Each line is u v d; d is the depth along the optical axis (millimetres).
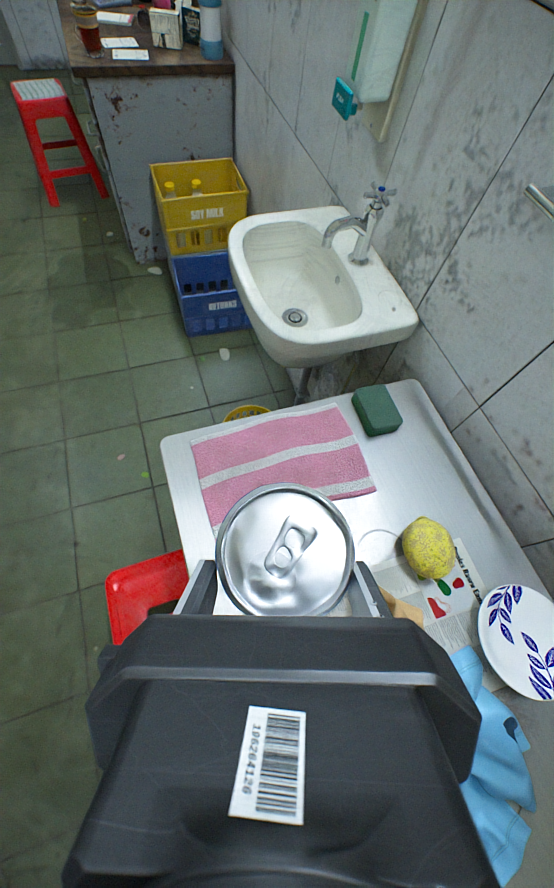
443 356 704
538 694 482
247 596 165
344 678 99
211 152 1559
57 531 1261
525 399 561
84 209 2070
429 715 93
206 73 1326
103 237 1975
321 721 89
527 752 476
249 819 70
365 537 587
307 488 182
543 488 569
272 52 1047
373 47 582
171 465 616
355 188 835
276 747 83
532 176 473
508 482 631
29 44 2667
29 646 1103
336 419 680
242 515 176
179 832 68
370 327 705
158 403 1529
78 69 1217
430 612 543
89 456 1396
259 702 94
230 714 91
